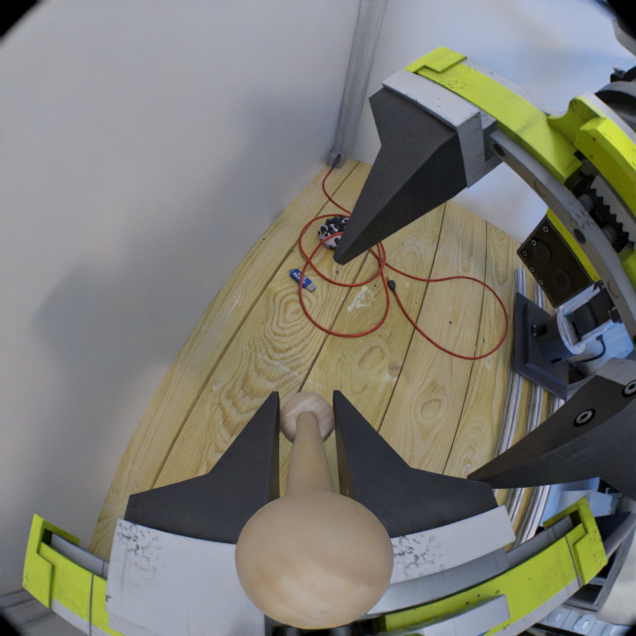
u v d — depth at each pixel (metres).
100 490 0.244
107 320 0.208
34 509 0.111
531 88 0.252
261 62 0.200
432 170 0.070
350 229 0.088
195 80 0.151
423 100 0.060
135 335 0.261
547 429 0.060
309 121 0.395
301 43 0.223
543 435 0.059
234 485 0.058
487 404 0.389
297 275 0.439
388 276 0.470
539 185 0.058
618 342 1.046
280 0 0.131
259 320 0.408
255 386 0.367
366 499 0.055
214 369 0.369
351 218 0.087
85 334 0.183
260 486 0.058
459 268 0.503
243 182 0.331
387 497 0.055
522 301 0.461
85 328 0.181
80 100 0.073
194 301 0.361
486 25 0.182
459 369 0.411
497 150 0.067
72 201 0.119
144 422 0.321
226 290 0.423
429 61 0.064
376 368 0.397
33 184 0.078
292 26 0.183
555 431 0.055
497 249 0.552
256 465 0.065
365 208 0.083
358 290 0.450
